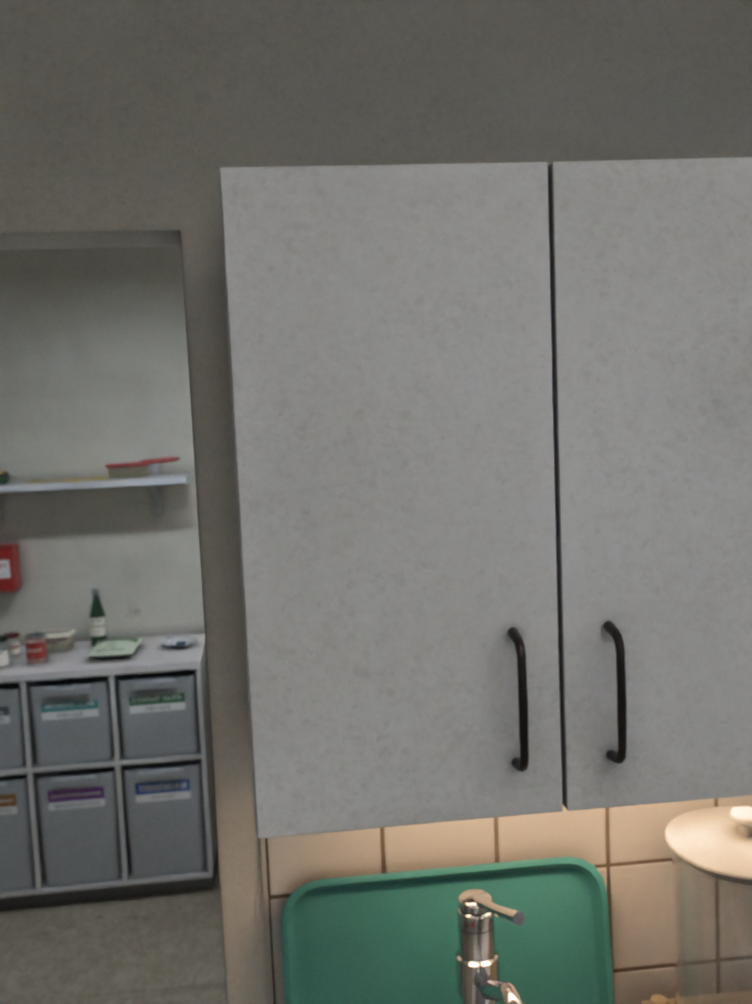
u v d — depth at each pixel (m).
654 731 0.963
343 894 1.288
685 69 1.238
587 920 1.320
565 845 1.321
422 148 1.211
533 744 0.951
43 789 3.609
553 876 1.318
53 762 3.608
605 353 0.920
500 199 0.895
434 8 1.196
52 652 3.830
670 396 0.932
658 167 0.909
